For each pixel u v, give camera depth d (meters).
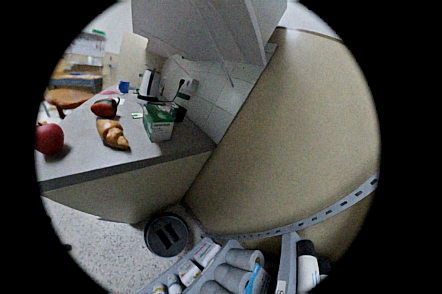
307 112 0.135
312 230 0.111
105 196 0.119
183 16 0.069
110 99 0.145
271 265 0.131
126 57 0.413
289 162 0.195
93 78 0.532
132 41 0.322
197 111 0.430
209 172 0.453
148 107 0.201
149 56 0.567
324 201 0.105
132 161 0.139
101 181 0.097
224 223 0.437
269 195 0.248
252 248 0.299
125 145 0.134
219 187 0.420
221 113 0.335
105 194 0.117
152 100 0.467
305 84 0.115
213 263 0.211
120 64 0.423
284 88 0.163
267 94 0.205
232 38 0.114
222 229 0.462
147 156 0.168
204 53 0.254
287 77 0.144
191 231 0.630
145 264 0.237
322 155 0.119
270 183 0.245
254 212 0.294
